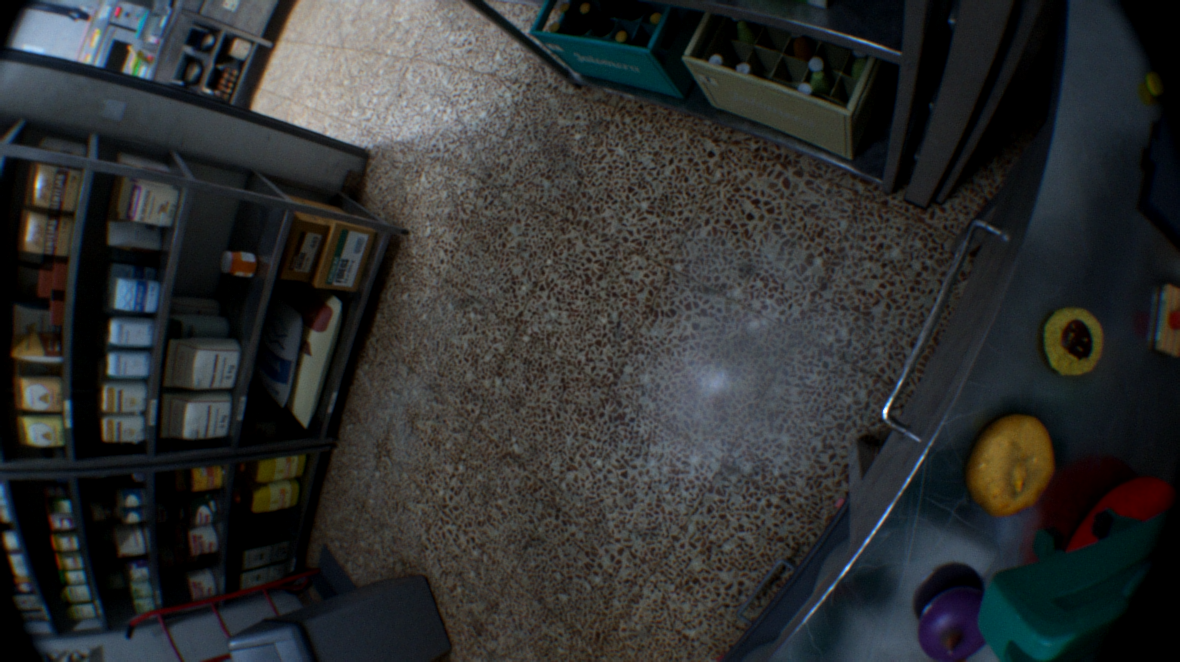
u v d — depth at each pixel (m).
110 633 1.331
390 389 1.981
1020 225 0.337
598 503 1.459
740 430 1.257
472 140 1.822
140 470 1.353
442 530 1.793
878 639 0.350
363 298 1.933
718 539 1.261
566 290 1.562
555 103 1.631
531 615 1.561
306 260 1.747
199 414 1.550
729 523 1.250
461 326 1.786
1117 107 0.245
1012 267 0.323
